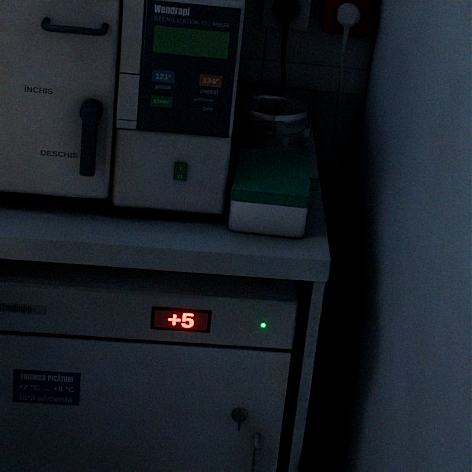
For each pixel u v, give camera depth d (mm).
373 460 1968
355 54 2397
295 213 1913
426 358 1624
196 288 1956
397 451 1771
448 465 1444
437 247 1616
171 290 1940
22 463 2025
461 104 1546
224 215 1976
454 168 1554
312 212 2028
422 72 1836
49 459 2027
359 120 2460
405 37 2018
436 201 1649
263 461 2065
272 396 2016
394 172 2009
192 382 1993
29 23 1778
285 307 1954
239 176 1938
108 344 1952
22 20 1776
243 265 1873
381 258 2065
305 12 2308
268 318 1959
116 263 1853
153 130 1860
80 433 2012
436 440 1521
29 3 1767
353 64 2404
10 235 1824
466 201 1471
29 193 1885
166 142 1870
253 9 2344
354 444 2182
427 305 1648
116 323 1939
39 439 2010
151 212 1953
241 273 1878
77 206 1939
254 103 2219
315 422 2732
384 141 2143
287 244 1912
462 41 1573
